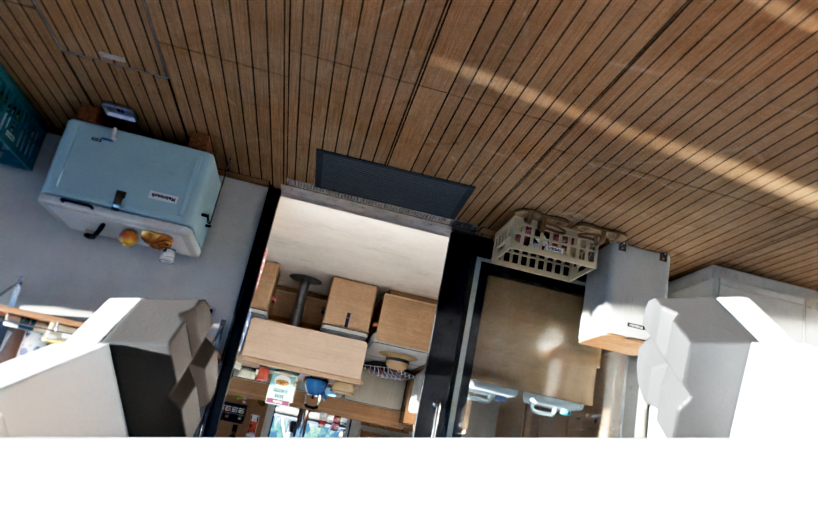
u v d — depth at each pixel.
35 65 2.591
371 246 4.029
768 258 3.048
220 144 2.986
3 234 3.084
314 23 1.990
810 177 2.297
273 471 0.051
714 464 0.052
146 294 3.139
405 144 2.638
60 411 0.084
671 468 0.051
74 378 0.085
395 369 5.161
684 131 2.171
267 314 4.844
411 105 2.340
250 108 2.595
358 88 2.299
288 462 0.053
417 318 4.902
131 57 2.395
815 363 0.082
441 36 1.933
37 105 2.956
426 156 2.707
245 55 2.233
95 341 0.089
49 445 0.056
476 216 3.234
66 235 3.137
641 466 0.052
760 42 1.707
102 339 0.090
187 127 2.878
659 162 2.395
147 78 2.520
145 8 2.082
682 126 2.145
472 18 1.830
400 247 3.938
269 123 2.690
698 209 2.700
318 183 3.199
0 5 2.224
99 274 3.121
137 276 3.152
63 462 0.053
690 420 0.093
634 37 1.780
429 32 1.926
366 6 1.868
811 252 2.895
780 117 1.999
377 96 2.326
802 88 1.851
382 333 4.823
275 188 3.388
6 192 3.134
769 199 2.505
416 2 1.811
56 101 2.876
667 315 0.098
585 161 2.493
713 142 2.201
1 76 2.660
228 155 3.090
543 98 2.142
